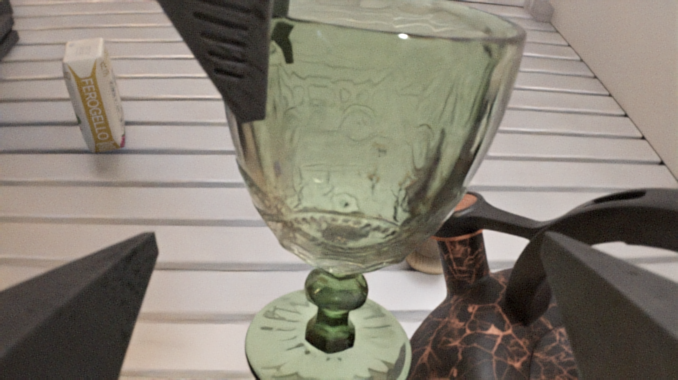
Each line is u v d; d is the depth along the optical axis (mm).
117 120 434
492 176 466
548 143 512
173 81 546
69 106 501
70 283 77
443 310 234
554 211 437
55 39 608
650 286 74
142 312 335
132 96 521
